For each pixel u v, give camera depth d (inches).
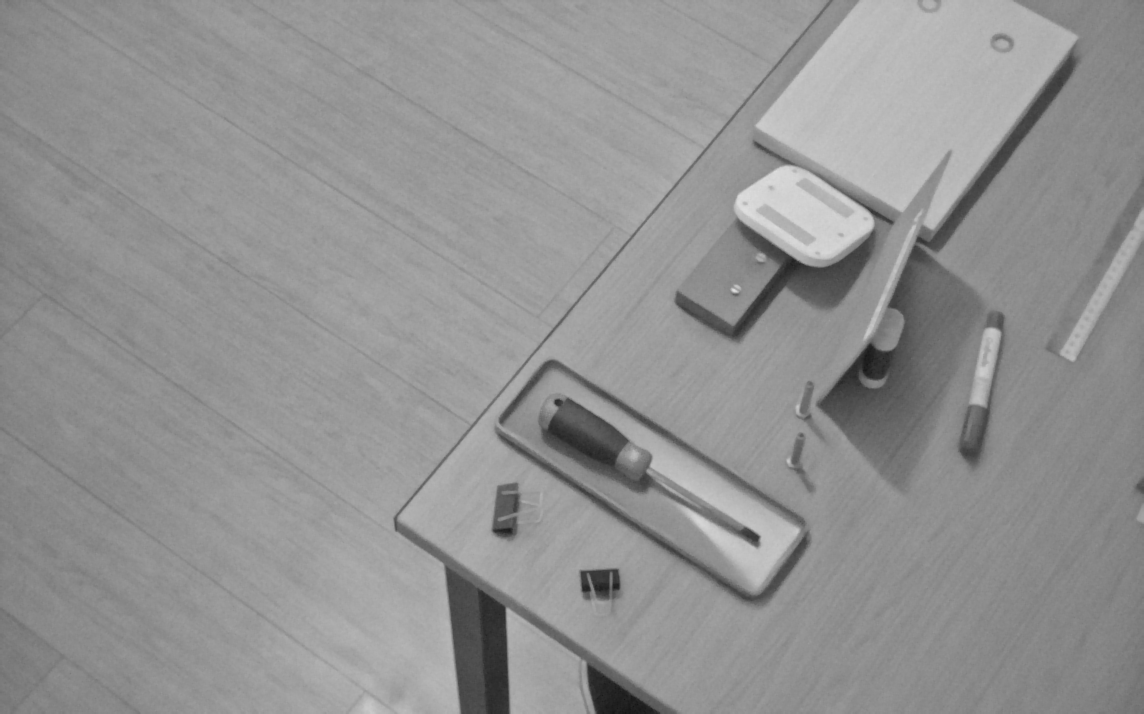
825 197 69.92
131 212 112.05
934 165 70.44
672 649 62.33
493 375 107.38
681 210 70.42
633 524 64.41
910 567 63.86
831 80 72.20
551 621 62.71
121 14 118.94
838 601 63.24
